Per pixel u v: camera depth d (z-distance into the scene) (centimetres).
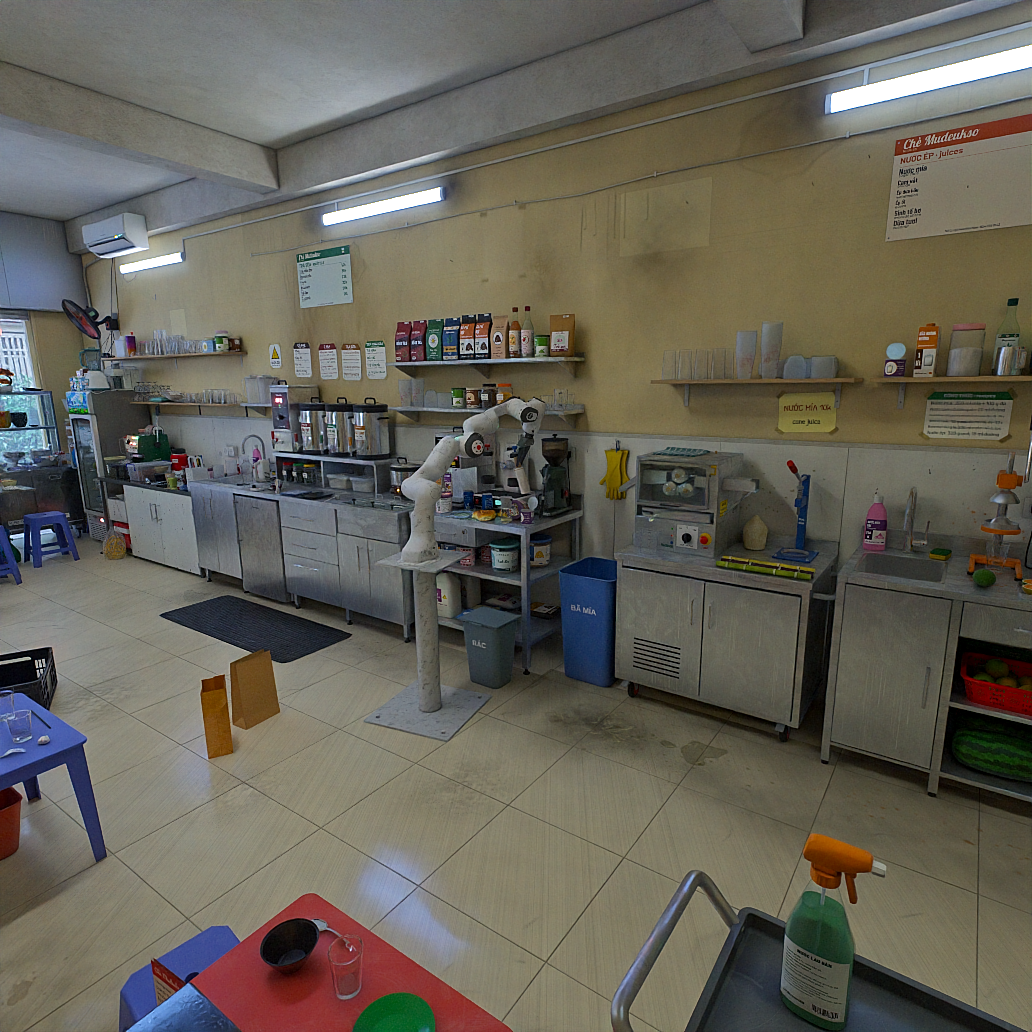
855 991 88.9
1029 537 273.4
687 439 351.0
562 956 189.2
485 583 453.8
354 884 216.9
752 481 299.0
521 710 329.1
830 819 246.6
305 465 502.5
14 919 205.2
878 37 271.2
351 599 434.2
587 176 358.6
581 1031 167.7
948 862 224.7
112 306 690.0
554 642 413.8
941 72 262.1
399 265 449.0
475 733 308.2
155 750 297.3
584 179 360.0
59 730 227.3
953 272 273.3
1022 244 259.2
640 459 322.6
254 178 471.1
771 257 312.3
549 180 372.3
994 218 262.4
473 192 403.4
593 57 333.1
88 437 676.6
